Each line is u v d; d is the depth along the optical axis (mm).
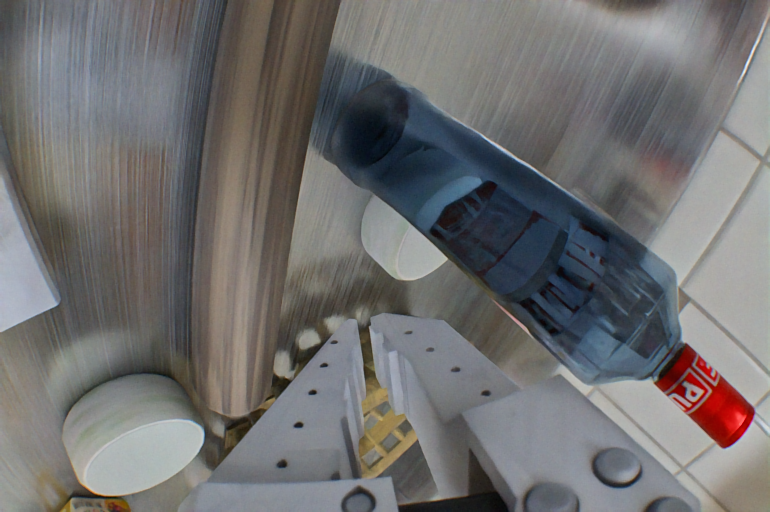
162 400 146
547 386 60
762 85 190
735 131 212
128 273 123
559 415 54
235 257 117
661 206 253
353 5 118
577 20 209
